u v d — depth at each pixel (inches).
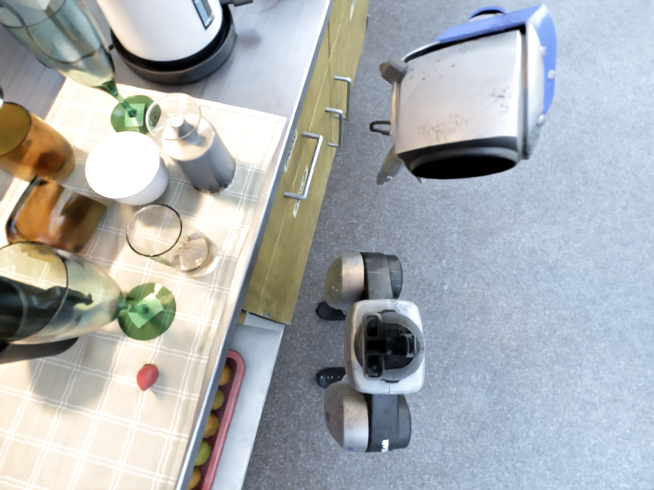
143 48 18.03
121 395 15.54
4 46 20.92
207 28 18.43
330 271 25.09
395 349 15.61
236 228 17.55
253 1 21.50
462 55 6.92
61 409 15.44
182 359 15.91
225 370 34.61
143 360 15.88
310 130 26.04
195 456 15.62
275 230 22.28
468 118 6.24
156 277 16.95
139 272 16.84
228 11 20.24
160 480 14.65
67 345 15.72
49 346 14.60
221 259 17.12
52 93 19.96
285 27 20.92
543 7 7.31
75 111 19.57
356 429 19.83
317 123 28.11
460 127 6.25
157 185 16.30
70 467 14.82
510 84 6.18
